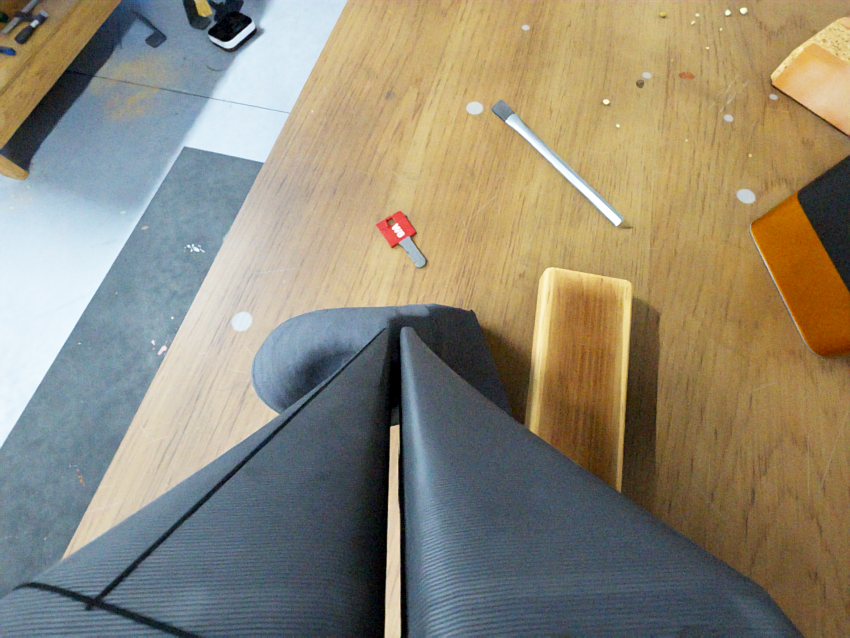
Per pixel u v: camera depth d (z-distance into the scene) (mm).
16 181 1432
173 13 1739
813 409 233
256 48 1640
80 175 1432
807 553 208
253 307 269
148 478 232
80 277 1281
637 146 306
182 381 252
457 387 67
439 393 65
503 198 293
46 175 1437
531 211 289
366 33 363
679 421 233
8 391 1154
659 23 354
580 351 232
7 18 1423
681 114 316
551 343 234
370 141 317
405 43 356
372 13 372
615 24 356
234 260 282
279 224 292
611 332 235
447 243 281
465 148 311
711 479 222
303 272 277
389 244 280
